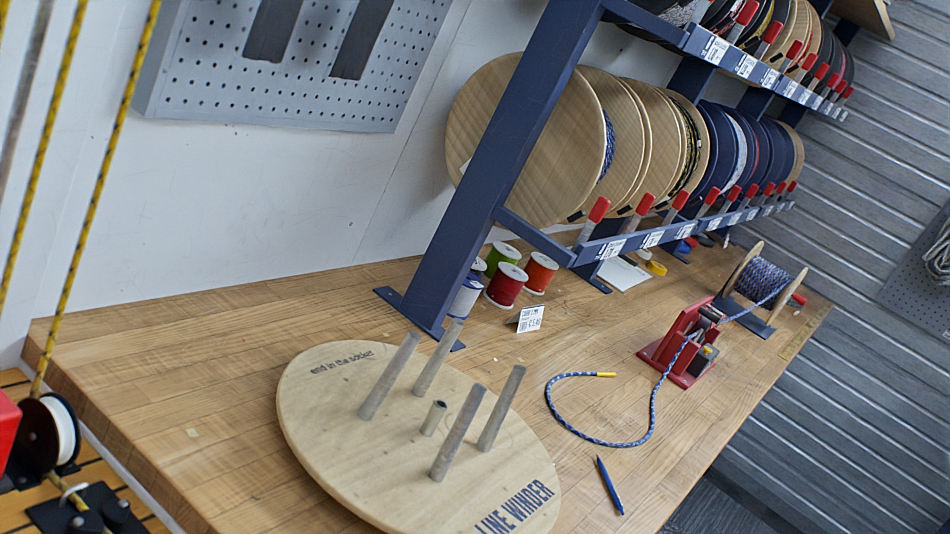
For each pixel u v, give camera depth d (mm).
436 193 1680
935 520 3229
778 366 2245
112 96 929
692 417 1678
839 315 3320
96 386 970
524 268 1901
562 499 1203
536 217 1415
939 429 3184
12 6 758
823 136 3278
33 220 911
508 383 1100
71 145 893
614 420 1506
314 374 1118
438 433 1129
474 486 1060
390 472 1007
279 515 920
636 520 1244
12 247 751
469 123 1462
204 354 1119
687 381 1807
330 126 1222
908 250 3171
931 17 3053
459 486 1045
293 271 1428
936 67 3064
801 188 3340
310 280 1447
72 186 957
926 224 3131
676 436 1565
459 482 1052
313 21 1067
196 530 880
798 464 3463
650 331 2023
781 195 3382
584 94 1347
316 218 1390
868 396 3298
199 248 1197
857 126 3214
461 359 1444
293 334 1266
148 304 1162
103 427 943
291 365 1112
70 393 968
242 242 1268
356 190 1437
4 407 801
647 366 1812
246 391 1089
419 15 1238
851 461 3361
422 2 1225
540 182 1404
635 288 2280
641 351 1841
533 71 1317
